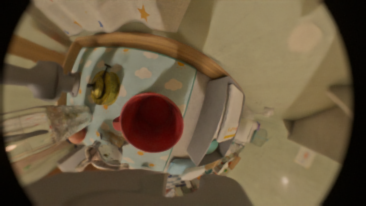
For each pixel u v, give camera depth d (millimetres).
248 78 147
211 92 203
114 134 131
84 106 78
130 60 136
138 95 64
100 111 117
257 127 200
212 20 51
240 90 180
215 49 125
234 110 163
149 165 167
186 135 230
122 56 126
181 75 175
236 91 161
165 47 141
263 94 145
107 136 123
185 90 181
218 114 155
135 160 152
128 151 145
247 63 99
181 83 177
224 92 151
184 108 185
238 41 64
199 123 219
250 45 52
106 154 60
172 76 169
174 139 87
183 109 184
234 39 66
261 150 374
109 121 128
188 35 111
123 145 129
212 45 117
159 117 164
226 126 154
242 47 71
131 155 148
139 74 147
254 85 152
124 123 69
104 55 102
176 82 173
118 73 130
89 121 88
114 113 133
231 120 159
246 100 322
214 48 123
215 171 844
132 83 145
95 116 109
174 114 117
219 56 143
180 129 84
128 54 131
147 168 150
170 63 165
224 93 150
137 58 141
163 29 53
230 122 158
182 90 179
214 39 96
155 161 172
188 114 225
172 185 1316
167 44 128
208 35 92
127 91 142
